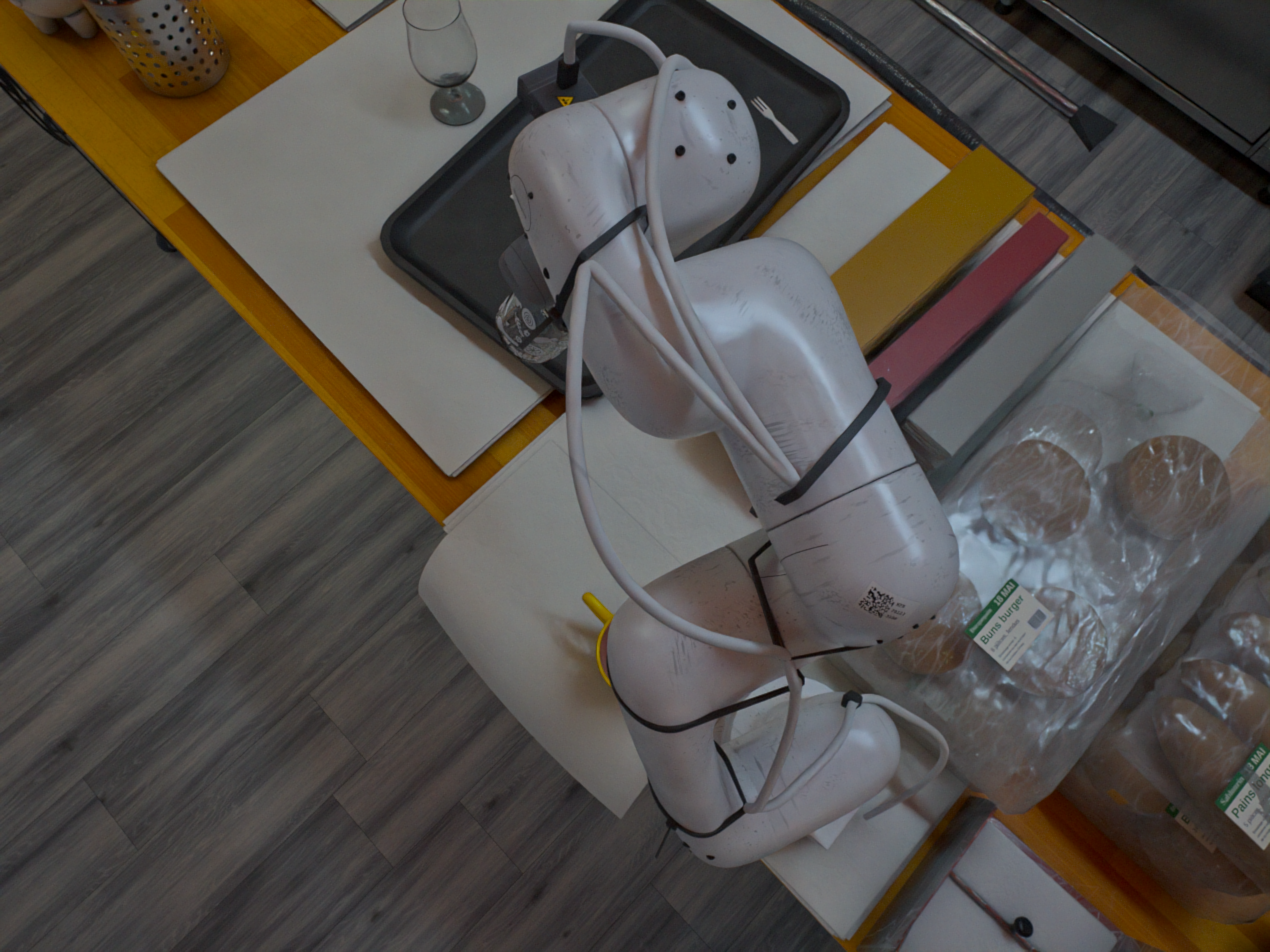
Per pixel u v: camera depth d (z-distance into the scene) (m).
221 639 1.744
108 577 1.778
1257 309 2.050
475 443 0.930
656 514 0.909
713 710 0.440
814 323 0.372
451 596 0.888
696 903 1.614
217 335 1.958
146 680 1.715
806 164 1.020
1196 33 1.940
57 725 1.684
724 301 0.362
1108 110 2.225
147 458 1.861
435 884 1.612
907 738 0.844
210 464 1.861
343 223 1.011
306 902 1.597
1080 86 2.248
